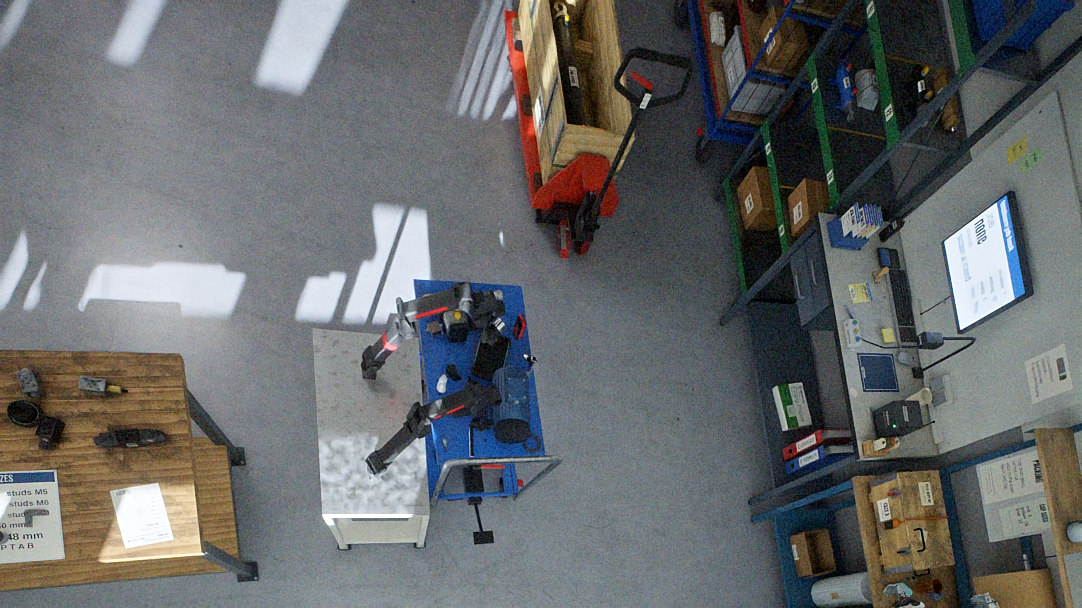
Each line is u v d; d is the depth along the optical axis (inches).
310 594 106.58
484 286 91.31
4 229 96.79
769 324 135.91
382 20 121.51
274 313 109.18
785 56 118.64
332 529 89.95
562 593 122.32
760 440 142.60
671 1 146.62
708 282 142.06
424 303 69.86
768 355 134.95
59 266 98.80
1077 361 87.87
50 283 98.15
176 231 105.13
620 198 136.21
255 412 106.51
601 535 126.47
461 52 126.63
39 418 67.37
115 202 102.43
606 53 115.80
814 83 111.05
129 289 101.85
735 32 125.81
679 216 141.14
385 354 78.34
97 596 96.12
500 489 117.39
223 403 104.94
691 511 134.36
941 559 101.02
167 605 99.19
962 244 98.95
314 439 109.35
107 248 101.36
